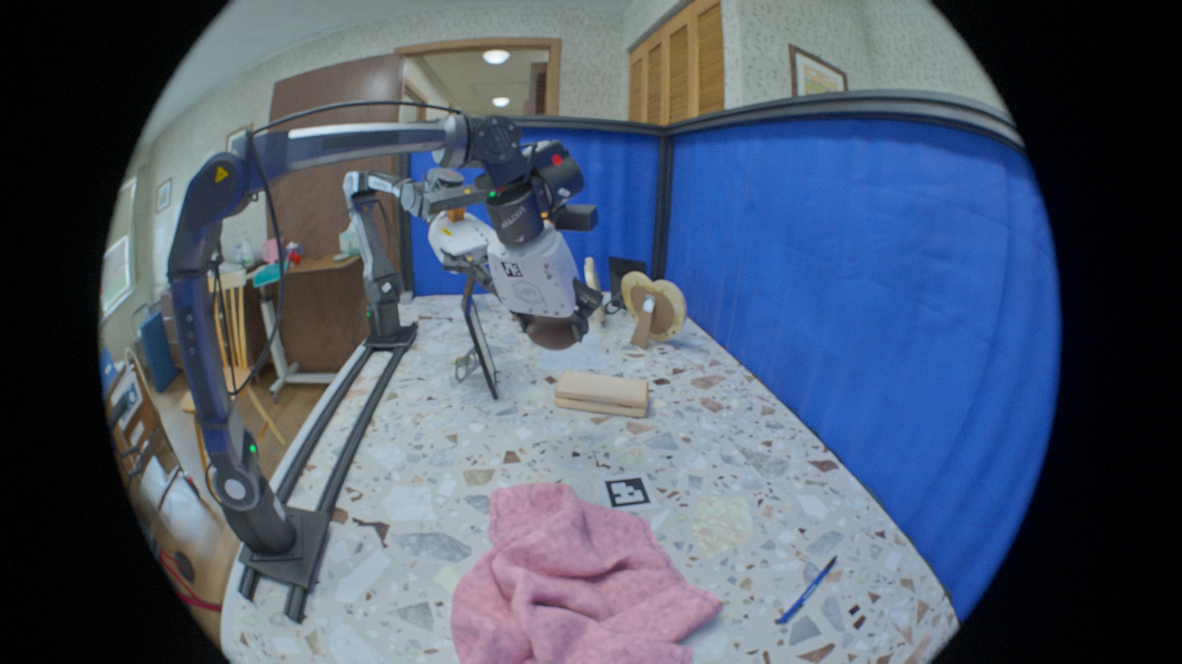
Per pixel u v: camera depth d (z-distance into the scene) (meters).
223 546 0.748
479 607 0.288
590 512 0.456
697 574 0.367
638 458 0.575
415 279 1.264
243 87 1.356
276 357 1.792
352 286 2.062
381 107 1.717
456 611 0.267
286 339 2.003
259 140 0.181
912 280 0.384
